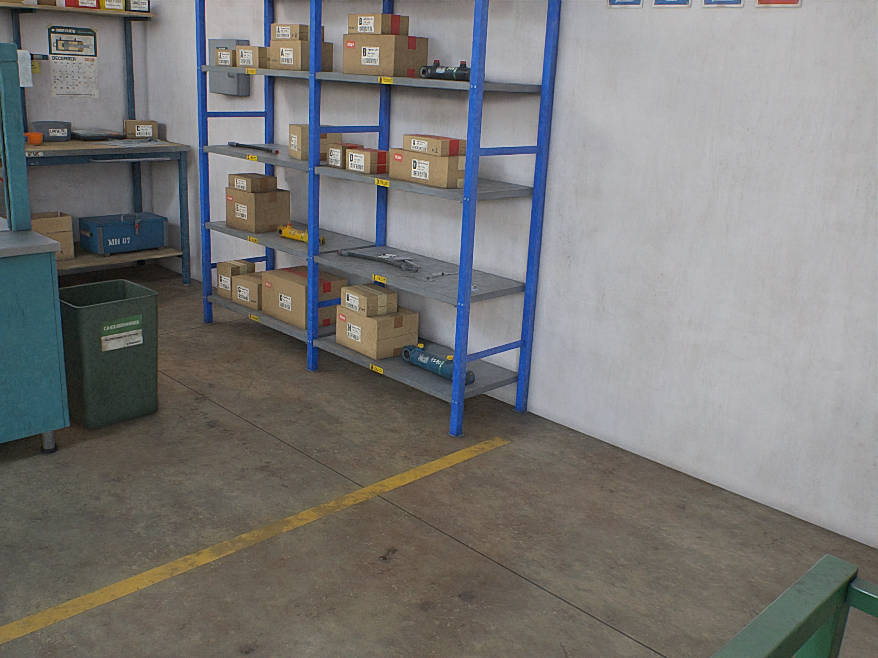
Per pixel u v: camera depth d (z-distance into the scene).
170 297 5.158
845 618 1.531
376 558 2.551
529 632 2.248
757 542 2.745
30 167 5.229
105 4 5.002
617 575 2.526
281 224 4.410
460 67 3.242
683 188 3.010
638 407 3.305
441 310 3.995
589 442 3.433
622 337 3.303
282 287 4.203
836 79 2.582
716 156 2.902
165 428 3.356
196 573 2.427
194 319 4.755
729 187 2.888
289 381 3.915
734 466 3.054
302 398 3.727
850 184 2.607
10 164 2.947
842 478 2.781
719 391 3.046
